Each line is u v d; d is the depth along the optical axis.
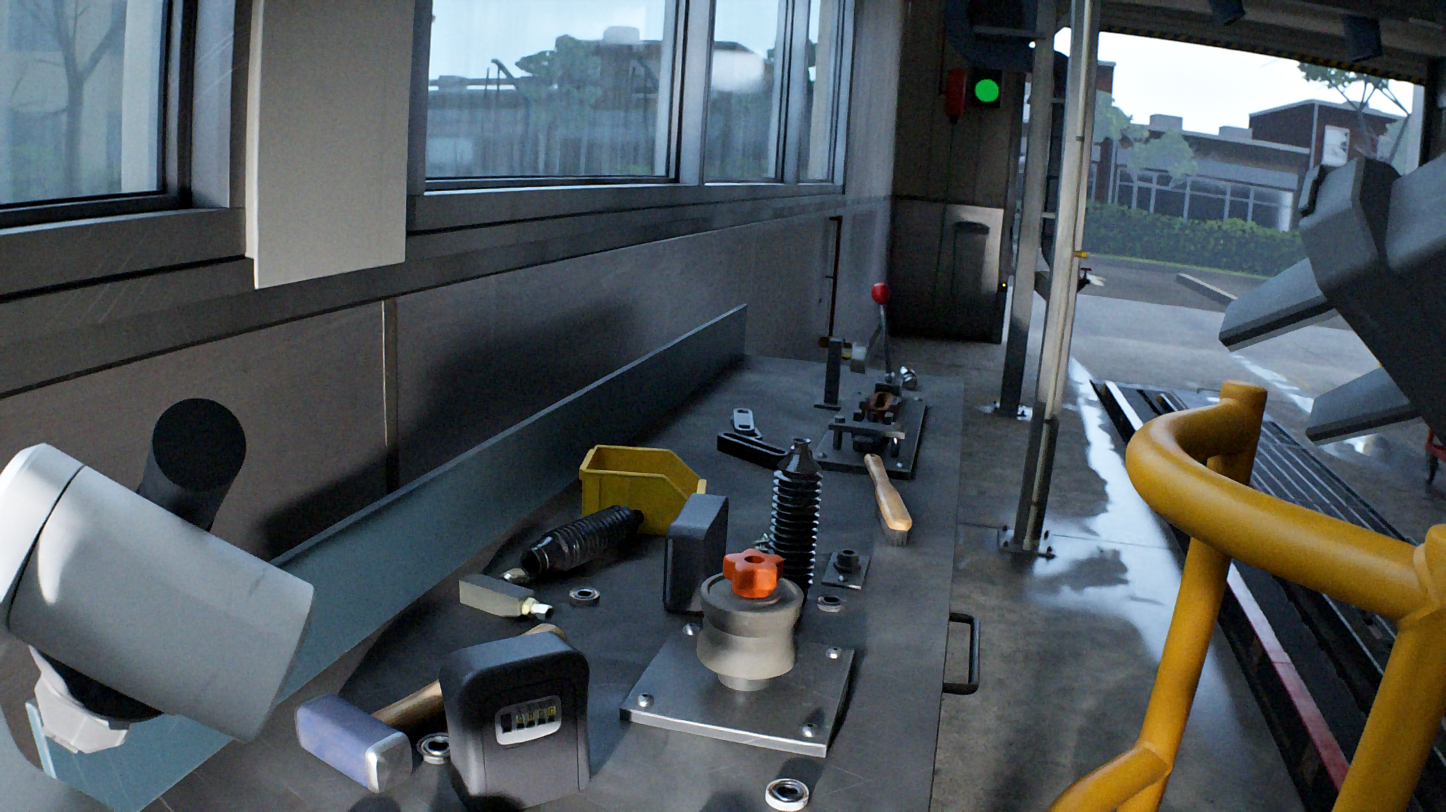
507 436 1.107
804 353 4.191
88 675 0.304
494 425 1.406
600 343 1.792
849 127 4.754
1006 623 2.959
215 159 0.799
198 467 0.301
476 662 0.608
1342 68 6.918
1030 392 6.363
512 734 0.618
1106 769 1.518
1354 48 5.050
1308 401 6.807
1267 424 5.940
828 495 1.336
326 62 0.889
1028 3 5.311
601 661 0.852
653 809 0.648
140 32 0.820
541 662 0.620
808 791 0.668
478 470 1.044
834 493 1.346
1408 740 0.782
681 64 2.227
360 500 1.082
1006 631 2.904
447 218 1.201
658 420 1.665
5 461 0.589
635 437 1.556
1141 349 8.586
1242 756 2.196
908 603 1.008
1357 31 4.917
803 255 3.868
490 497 1.081
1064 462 4.770
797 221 3.646
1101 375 7.156
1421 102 6.830
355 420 1.055
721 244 2.571
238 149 0.805
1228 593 2.973
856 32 4.631
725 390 1.914
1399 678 0.792
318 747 0.650
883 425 1.494
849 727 0.768
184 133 0.797
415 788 0.644
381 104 0.997
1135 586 3.268
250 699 0.292
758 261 3.051
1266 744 2.244
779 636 0.775
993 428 5.356
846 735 0.756
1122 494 4.302
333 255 0.959
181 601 0.283
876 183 6.435
